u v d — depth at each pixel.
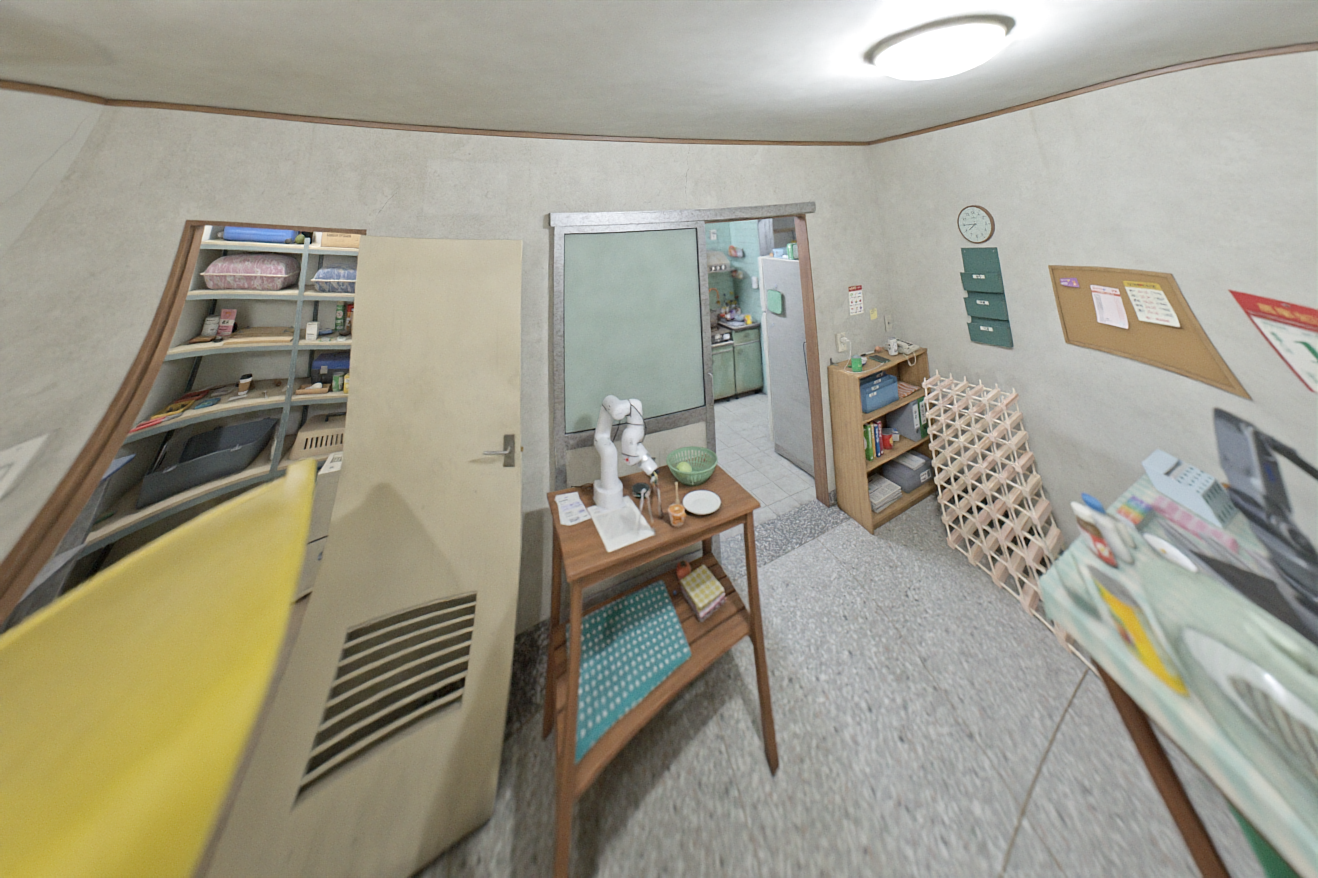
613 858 1.247
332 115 2.005
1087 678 1.592
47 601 1.754
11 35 0.972
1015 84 1.886
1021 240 2.271
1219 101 1.578
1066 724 1.492
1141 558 1.286
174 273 1.550
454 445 1.622
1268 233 1.463
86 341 1.409
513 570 1.475
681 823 1.276
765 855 1.246
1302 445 1.429
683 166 2.785
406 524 1.477
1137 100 1.828
